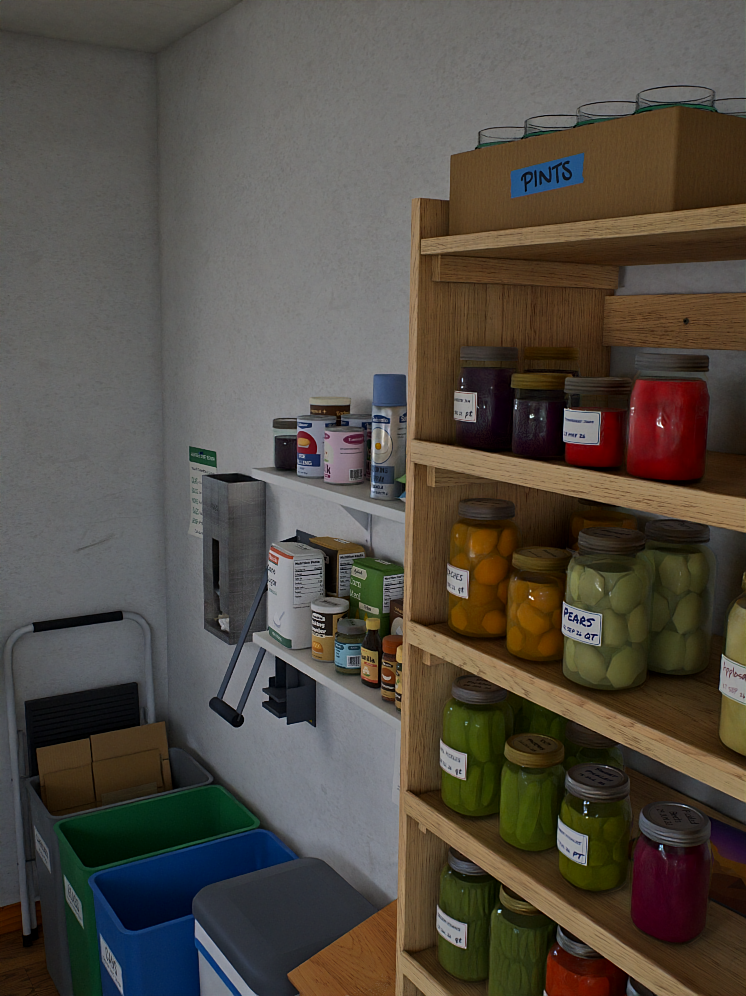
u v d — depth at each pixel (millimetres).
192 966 2185
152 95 2887
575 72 1496
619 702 1093
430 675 1384
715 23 1282
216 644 2827
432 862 1437
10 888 3017
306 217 2211
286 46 2227
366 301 2031
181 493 2962
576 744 1299
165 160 2871
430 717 1395
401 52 1863
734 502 889
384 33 1905
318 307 2196
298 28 2177
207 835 2776
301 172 2214
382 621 1924
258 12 2326
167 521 3078
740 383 1294
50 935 2755
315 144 2154
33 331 2812
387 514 1623
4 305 2762
